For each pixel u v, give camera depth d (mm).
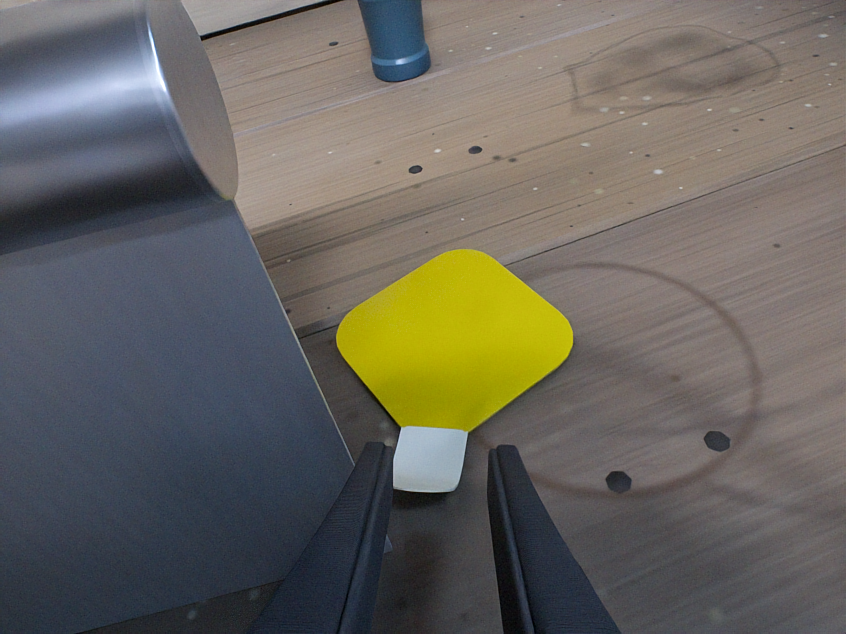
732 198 192
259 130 275
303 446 98
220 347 80
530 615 59
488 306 169
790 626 109
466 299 172
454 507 134
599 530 126
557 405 148
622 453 137
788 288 163
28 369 76
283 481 104
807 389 141
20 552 103
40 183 51
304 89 295
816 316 155
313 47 330
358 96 281
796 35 258
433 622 118
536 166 220
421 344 164
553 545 70
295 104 285
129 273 70
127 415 85
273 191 235
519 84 265
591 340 161
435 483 133
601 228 194
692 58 258
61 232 56
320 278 195
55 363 76
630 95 245
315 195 229
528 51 287
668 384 148
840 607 110
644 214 196
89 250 67
